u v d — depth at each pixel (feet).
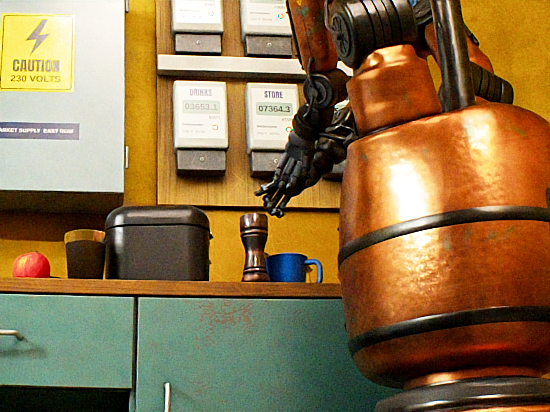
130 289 6.007
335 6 4.984
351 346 4.825
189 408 5.736
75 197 7.497
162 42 8.228
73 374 5.842
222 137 7.728
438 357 4.341
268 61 8.003
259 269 6.259
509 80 8.024
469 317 4.219
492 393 4.157
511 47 8.129
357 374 5.740
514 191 4.307
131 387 5.798
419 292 4.399
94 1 7.911
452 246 4.334
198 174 7.783
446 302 4.297
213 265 7.627
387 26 4.821
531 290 4.169
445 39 5.180
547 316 4.152
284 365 5.788
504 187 4.320
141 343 5.883
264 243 6.350
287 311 5.897
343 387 5.720
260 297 5.965
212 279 7.591
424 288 4.383
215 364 5.815
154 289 5.999
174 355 5.847
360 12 4.834
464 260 4.287
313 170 6.558
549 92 7.968
